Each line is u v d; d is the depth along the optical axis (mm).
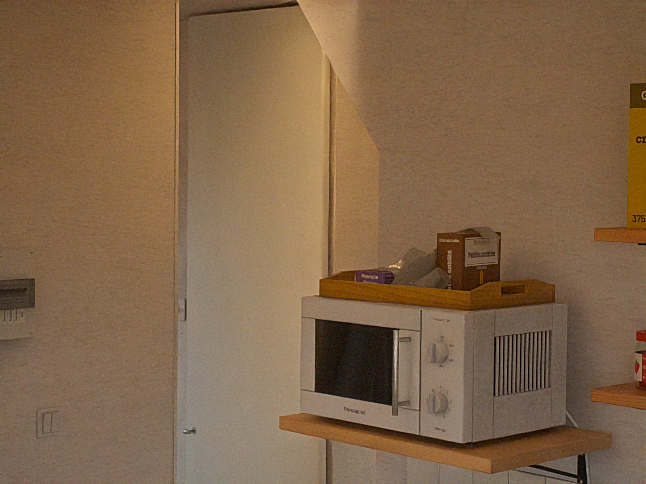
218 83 4916
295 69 4666
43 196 3870
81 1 3929
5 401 3815
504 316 2622
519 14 2926
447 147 3083
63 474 3957
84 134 3955
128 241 4078
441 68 3090
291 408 4727
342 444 4723
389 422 2688
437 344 2564
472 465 2518
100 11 3975
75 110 3931
